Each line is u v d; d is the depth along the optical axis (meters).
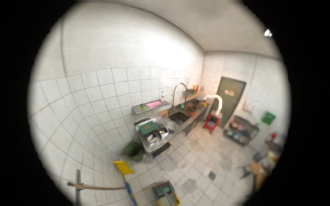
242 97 1.217
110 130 0.937
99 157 0.588
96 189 0.187
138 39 0.661
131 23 0.493
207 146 1.495
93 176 0.293
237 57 1.006
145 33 0.662
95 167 0.405
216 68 1.686
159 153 1.179
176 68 1.297
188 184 0.743
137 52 0.745
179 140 1.794
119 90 0.822
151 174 0.976
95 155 0.531
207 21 0.503
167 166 1.142
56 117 0.190
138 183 0.780
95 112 0.702
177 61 1.232
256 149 0.723
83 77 0.474
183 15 0.519
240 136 1.253
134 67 0.818
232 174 0.602
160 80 1.180
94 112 0.692
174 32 0.879
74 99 0.469
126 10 0.350
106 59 0.566
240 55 0.908
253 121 0.906
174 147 1.592
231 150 1.157
